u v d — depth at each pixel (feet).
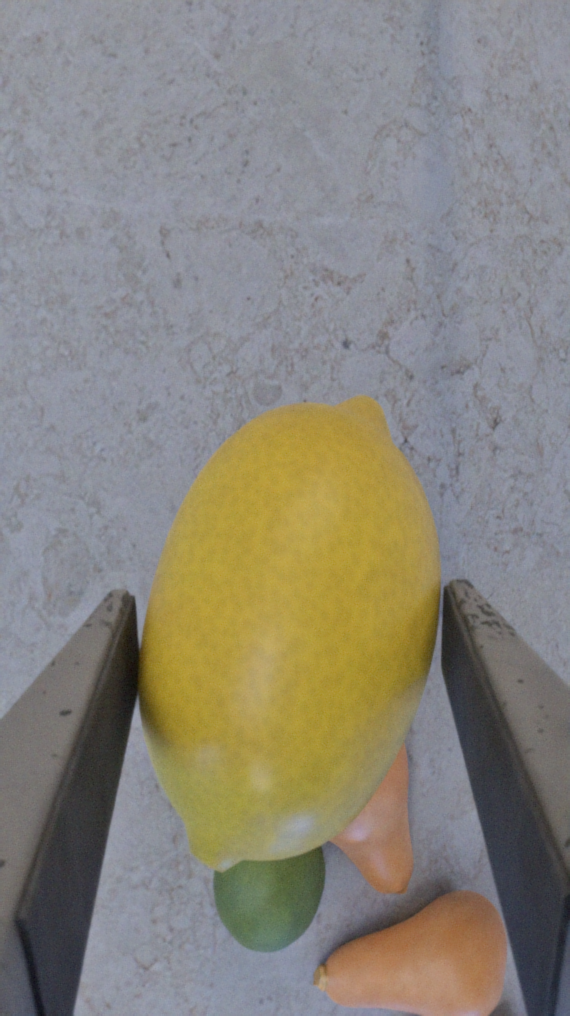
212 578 0.441
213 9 1.388
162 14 1.353
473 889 1.792
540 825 0.314
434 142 1.588
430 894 1.744
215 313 1.442
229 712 0.426
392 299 1.580
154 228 1.385
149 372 1.405
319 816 0.447
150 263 1.388
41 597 1.362
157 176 1.378
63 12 1.285
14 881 0.282
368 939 1.620
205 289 1.431
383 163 1.548
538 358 1.733
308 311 1.513
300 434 0.473
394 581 0.454
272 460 0.463
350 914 1.666
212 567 0.443
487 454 1.700
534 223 1.701
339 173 1.513
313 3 1.461
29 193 1.294
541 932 0.305
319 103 1.485
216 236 1.430
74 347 1.349
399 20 1.534
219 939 1.550
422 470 1.640
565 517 1.800
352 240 1.536
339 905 1.653
